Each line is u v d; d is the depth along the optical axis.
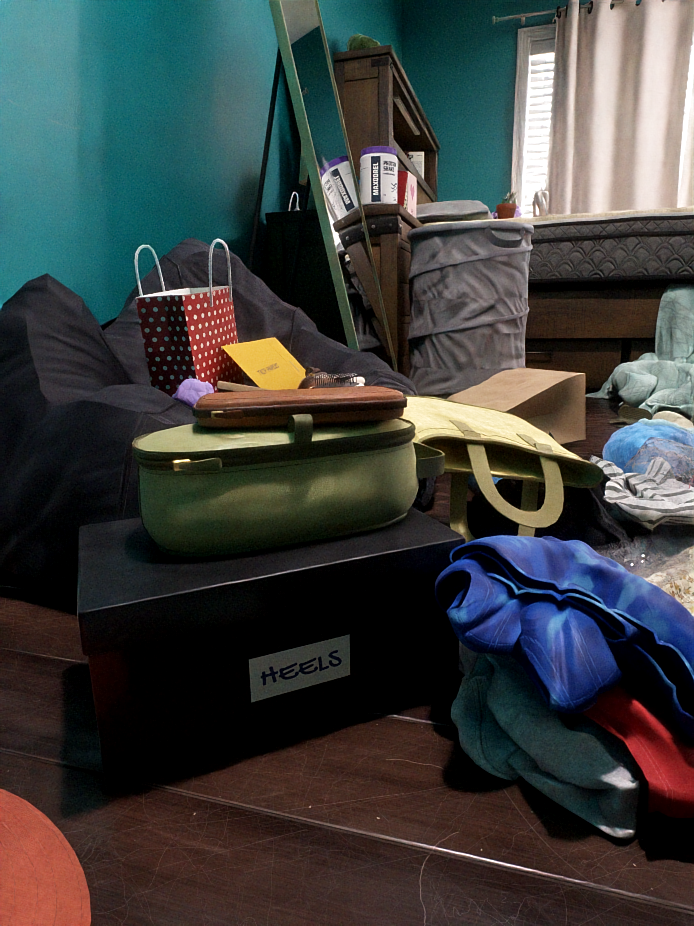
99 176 1.195
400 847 0.401
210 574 0.471
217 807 0.436
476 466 0.755
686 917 0.351
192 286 1.136
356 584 0.501
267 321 1.217
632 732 0.422
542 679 0.411
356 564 0.497
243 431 0.520
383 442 0.547
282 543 0.522
